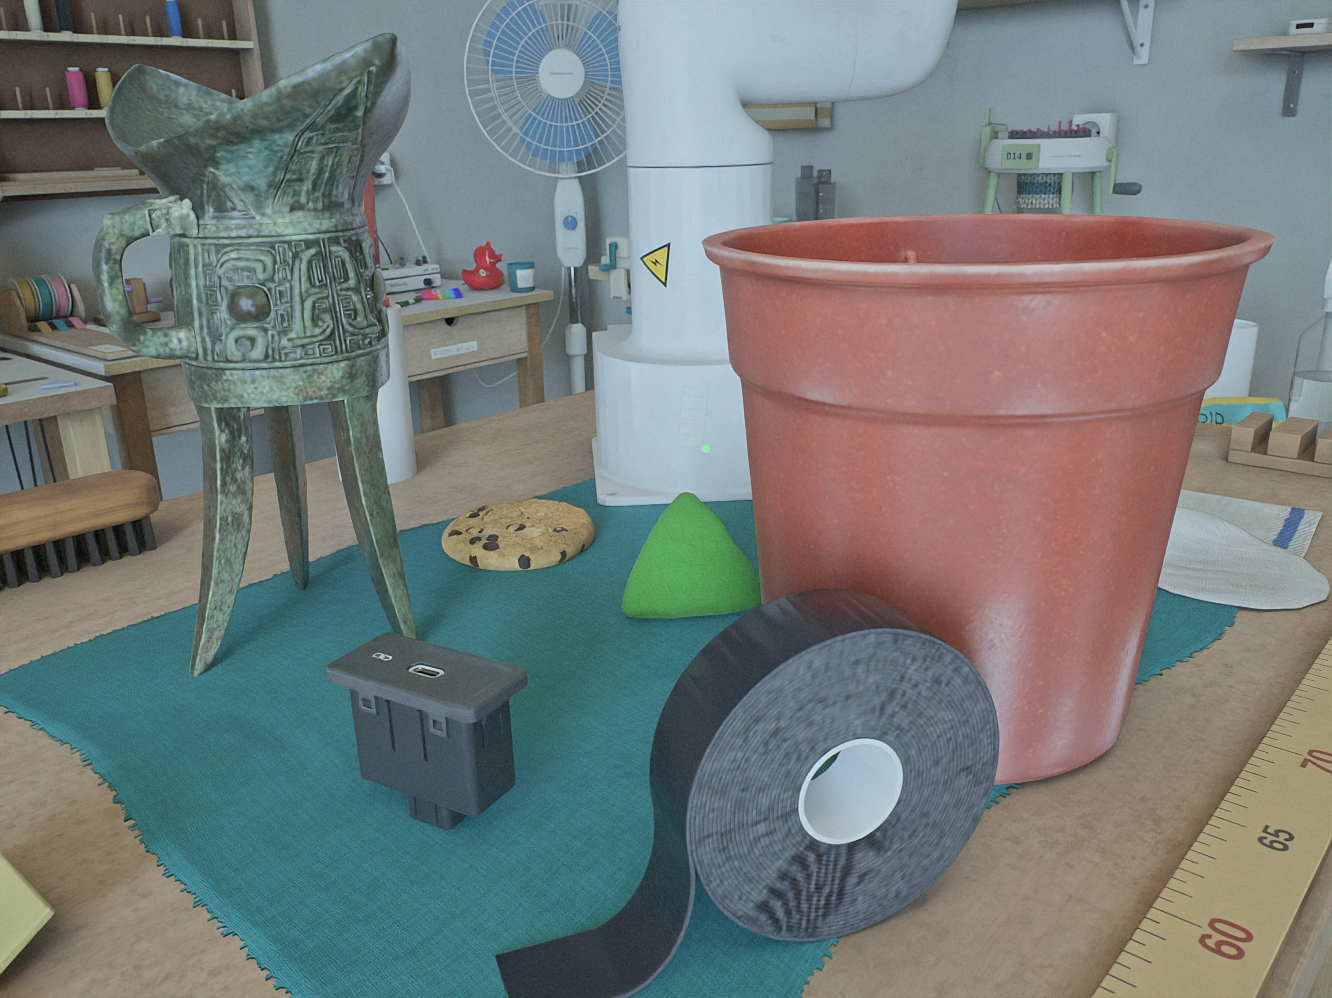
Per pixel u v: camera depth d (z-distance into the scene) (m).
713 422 0.581
